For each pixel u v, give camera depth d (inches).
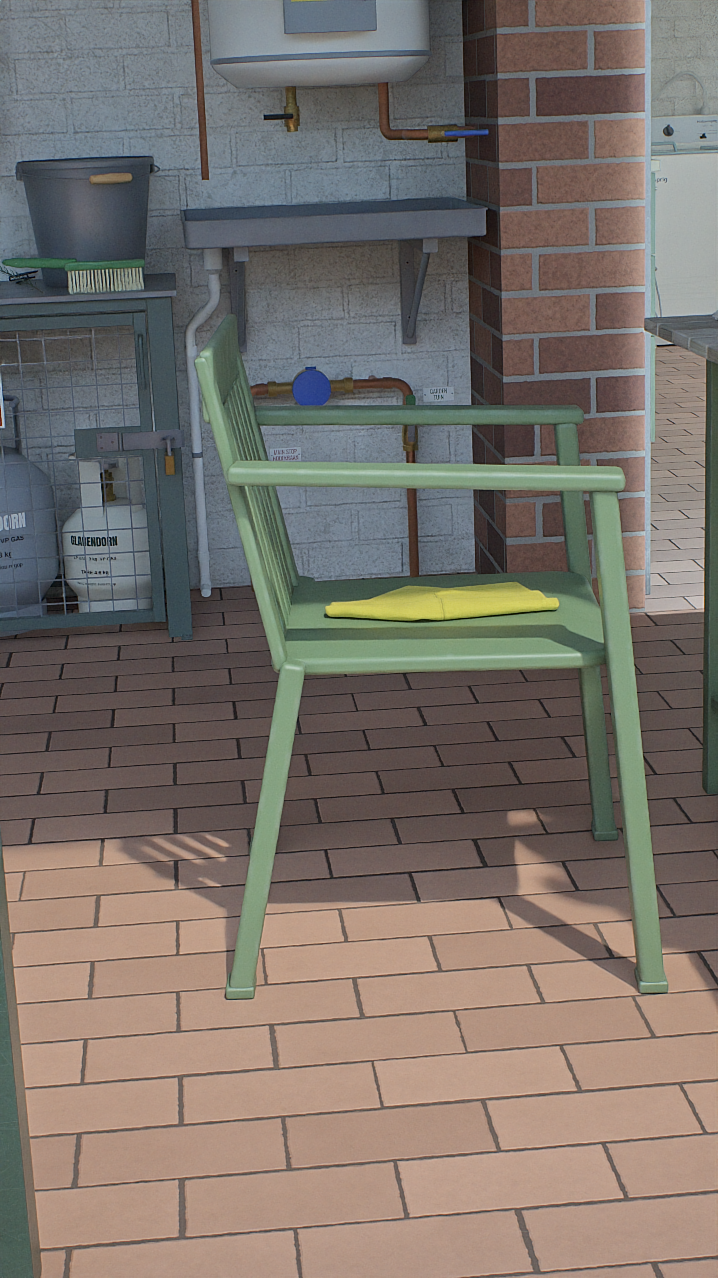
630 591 162.05
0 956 66.90
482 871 109.50
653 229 212.77
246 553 90.80
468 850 112.63
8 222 166.62
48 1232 75.92
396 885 108.05
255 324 170.89
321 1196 77.64
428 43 153.98
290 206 168.23
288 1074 87.51
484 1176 78.60
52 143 165.25
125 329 169.93
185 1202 77.61
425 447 175.22
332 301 170.99
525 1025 91.19
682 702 138.13
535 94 150.69
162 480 157.06
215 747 132.57
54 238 157.16
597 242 154.15
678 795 120.01
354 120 167.11
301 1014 93.22
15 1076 68.44
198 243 150.47
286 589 102.57
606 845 112.53
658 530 192.17
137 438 155.75
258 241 150.87
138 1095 86.19
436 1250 73.69
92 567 163.73
